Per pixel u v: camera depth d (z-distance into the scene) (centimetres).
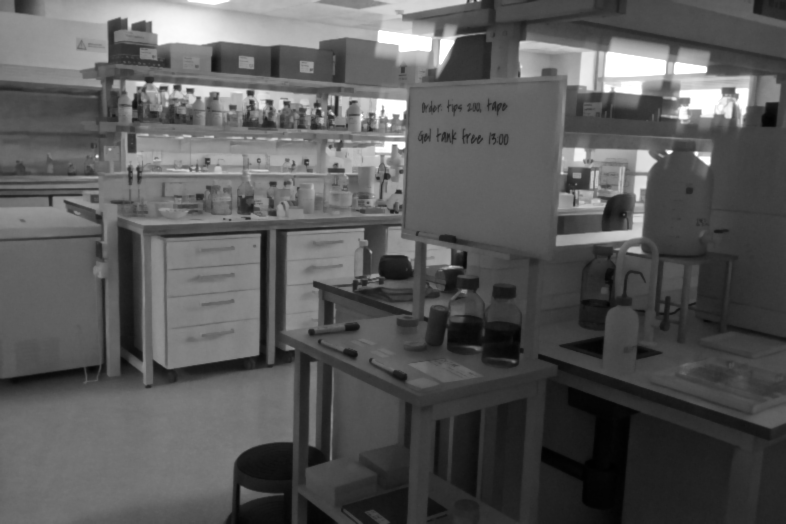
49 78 650.8
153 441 345.2
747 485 143.1
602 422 188.5
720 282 216.1
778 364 180.2
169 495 294.8
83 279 424.8
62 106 729.2
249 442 348.0
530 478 178.2
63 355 424.2
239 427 365.2
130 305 474.2
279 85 526.4
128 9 762.3
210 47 453.6
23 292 407.0
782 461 182.4
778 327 203.7
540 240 171.1
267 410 389.0
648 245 187.9
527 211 173.7
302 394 193.7
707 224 201.5
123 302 471.2
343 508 183.9
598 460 190.1
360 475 192.4
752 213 207.5
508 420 205.1
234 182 506.4
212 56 465.0
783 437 148.6
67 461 321.4
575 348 186.3
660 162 203.1
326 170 928.5
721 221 214.7
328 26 901.6
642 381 163.3
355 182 564.7
